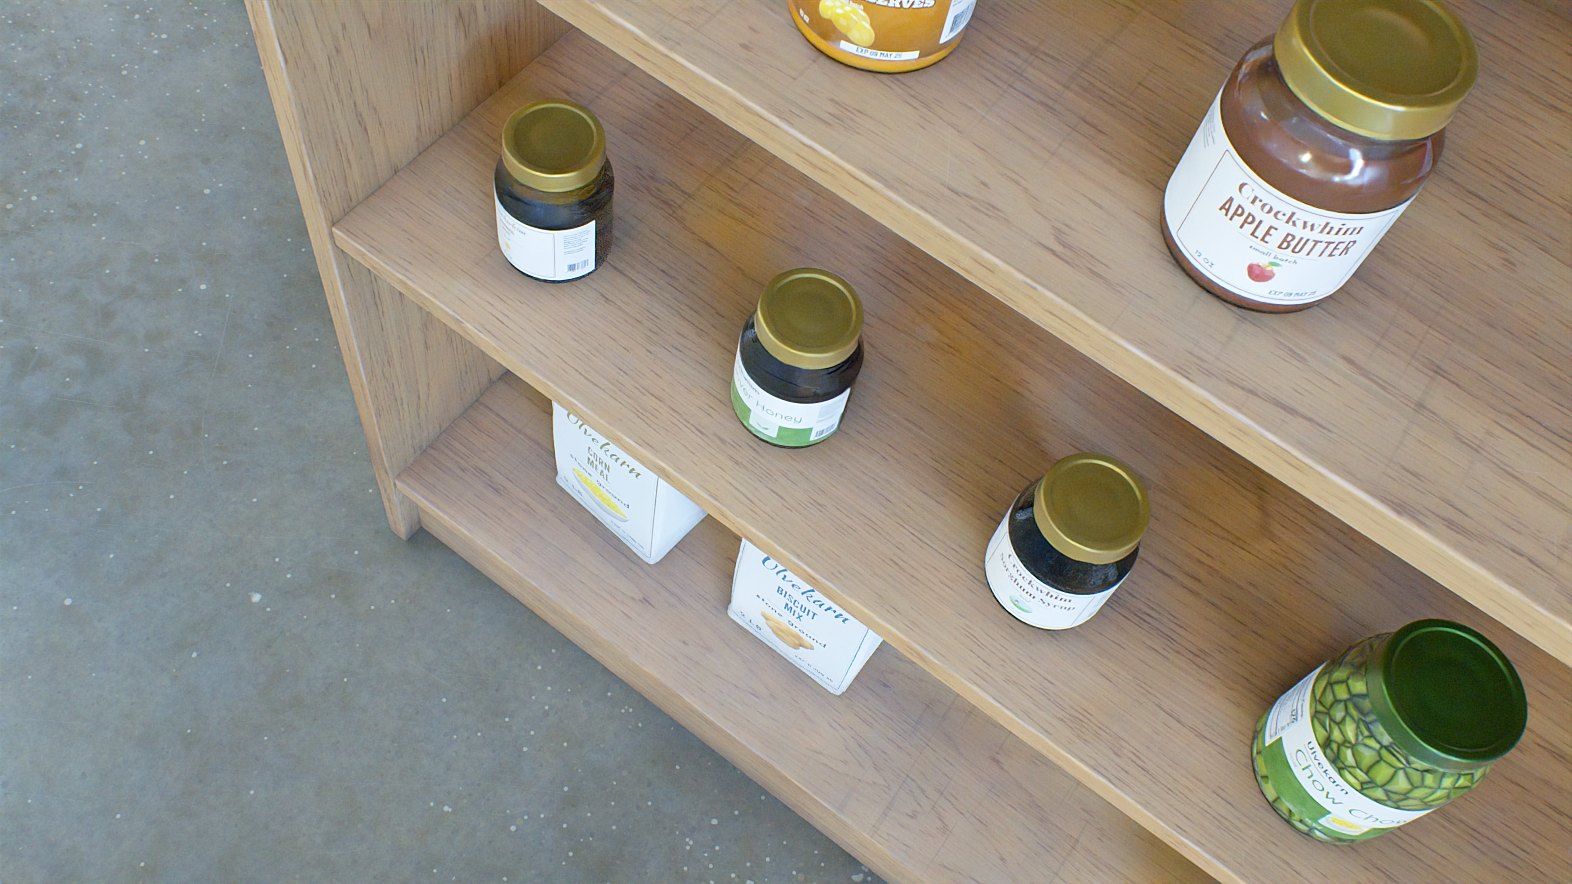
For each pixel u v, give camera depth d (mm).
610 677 1222
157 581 1218
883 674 1124
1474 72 430
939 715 1113
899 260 903
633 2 549
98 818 1117
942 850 1061
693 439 822
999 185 524
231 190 1428
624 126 932
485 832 1146
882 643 1137
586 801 1167
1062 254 511
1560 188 556
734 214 907
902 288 893
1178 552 821
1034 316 515
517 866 1136
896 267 900
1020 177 527
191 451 1282
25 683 1163
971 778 1091
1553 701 801
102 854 1104
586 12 552
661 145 928
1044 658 779
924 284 896
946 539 808
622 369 840
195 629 1201
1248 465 857
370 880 1118
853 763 1086
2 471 1252
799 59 544
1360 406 493
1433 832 755
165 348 1331
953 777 1089
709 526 1171
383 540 1261
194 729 1160
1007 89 549
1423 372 504
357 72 798
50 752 1138
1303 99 434
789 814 1181
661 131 934
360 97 815
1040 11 572
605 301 862
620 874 1142
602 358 842
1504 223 544
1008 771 1097
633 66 959
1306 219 457
